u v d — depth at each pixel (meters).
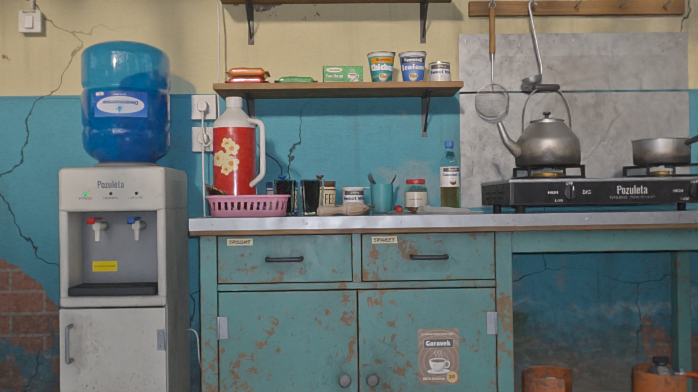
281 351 1.811
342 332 1.815
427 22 2.383
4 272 2.338
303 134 2.366
